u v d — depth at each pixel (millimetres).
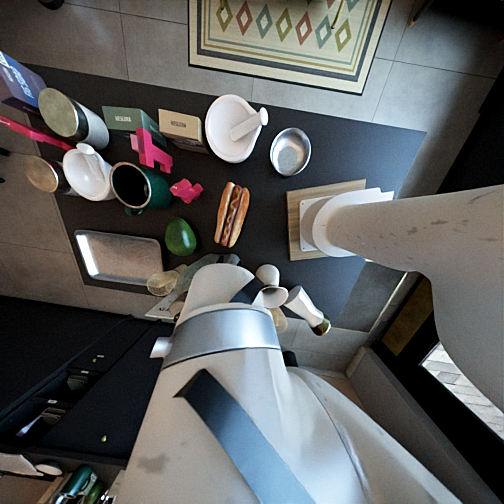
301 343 1533
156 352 66
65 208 329
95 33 775
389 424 1123
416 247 93
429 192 964
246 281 112
